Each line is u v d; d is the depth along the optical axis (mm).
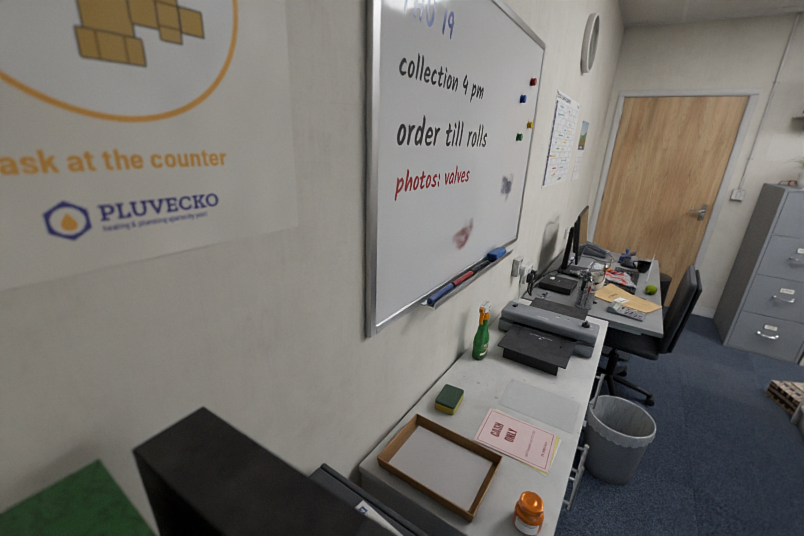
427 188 862
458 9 796
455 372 1259
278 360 598
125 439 419
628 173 3527
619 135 3483
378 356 870
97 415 389
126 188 364
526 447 952
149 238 392
